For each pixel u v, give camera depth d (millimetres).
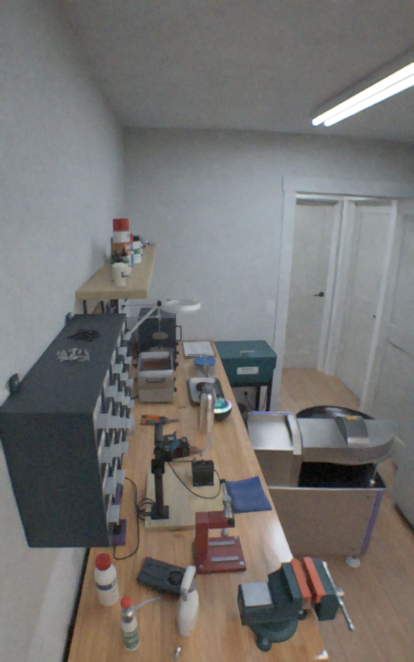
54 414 551
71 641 866
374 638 1555
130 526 1148
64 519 622
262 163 2487
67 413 552
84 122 1189
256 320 2865
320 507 1774
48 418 552
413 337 2535
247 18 937
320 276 4170
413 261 2516
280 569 865
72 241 1059
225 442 1599
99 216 1507
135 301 2741
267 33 1021
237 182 2518
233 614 872
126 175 2446
